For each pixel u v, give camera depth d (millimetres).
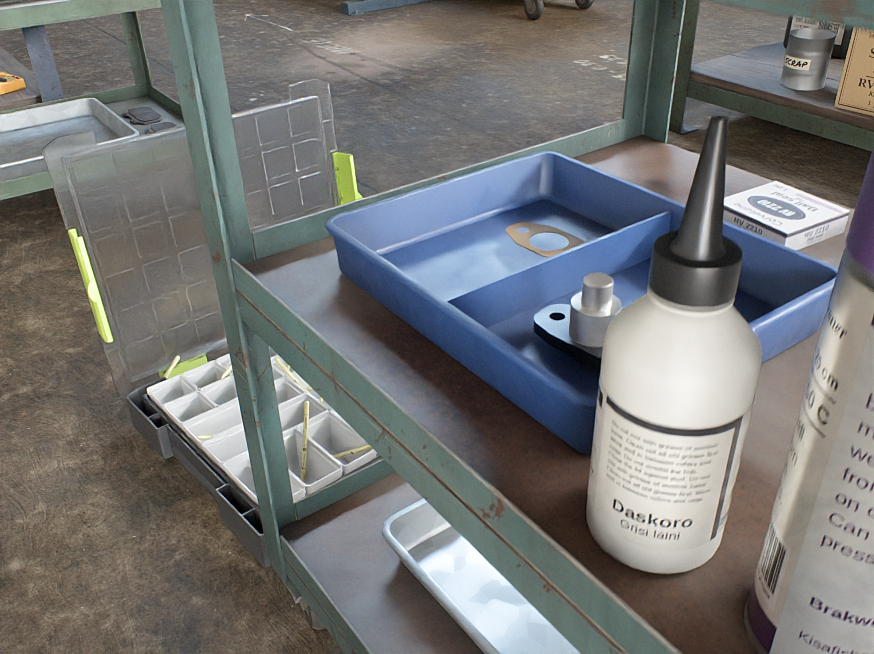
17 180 1558
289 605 945
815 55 1900
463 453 482
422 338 583
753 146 2090
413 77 2653
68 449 1180
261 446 738
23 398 1282
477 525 447
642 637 355
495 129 2237
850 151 2046
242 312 657
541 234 705
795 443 322
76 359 1367
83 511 1077
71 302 1521
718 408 349
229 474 1023
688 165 834
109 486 1115
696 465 365
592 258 622
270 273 667
